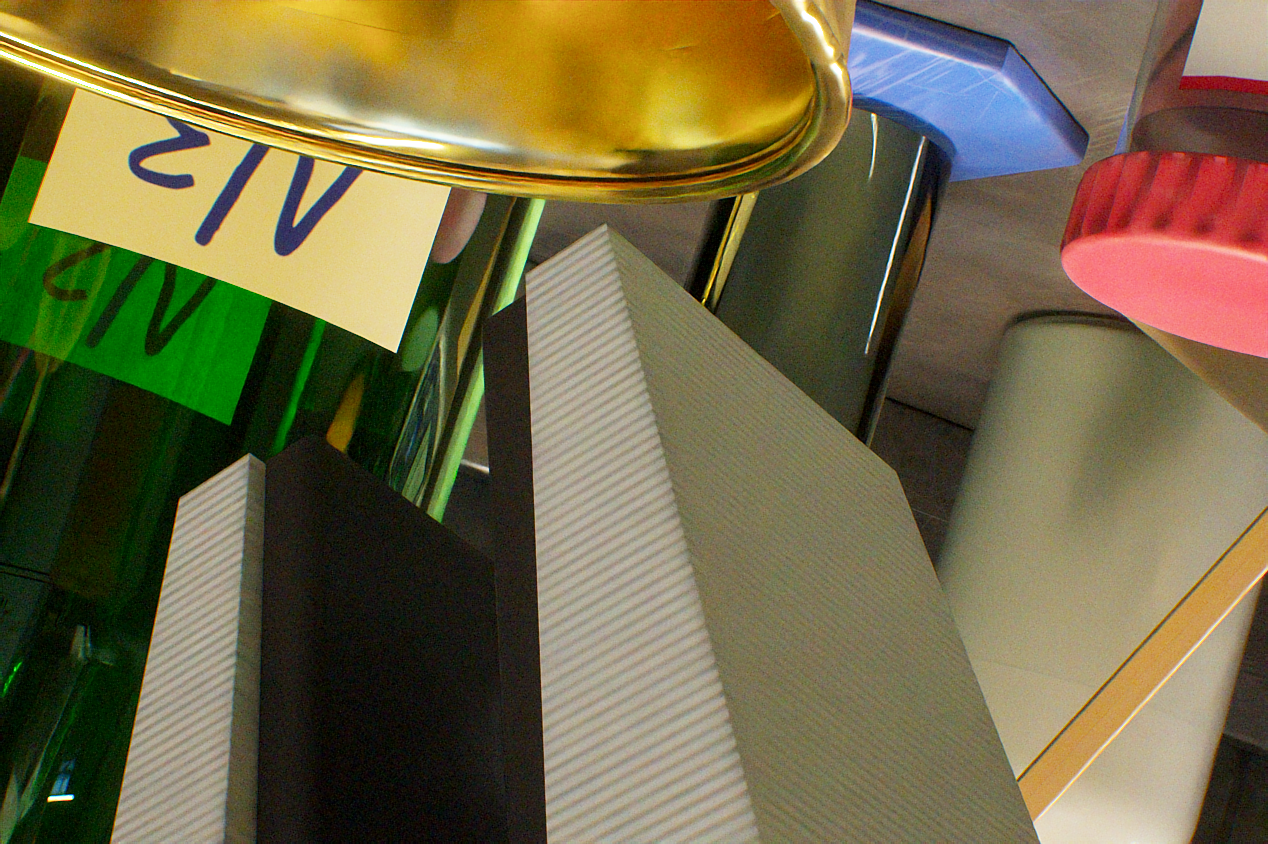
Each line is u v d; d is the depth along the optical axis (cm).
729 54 16.2
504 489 6.5
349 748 6.6
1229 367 56.6
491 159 17.8
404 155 18.2
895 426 78.2
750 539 6.2
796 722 5.8
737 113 16.0
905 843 5.8
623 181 17.2
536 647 6.1
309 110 18.3
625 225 68.0
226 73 18.4
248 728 6.7
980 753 6.6
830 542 6.7
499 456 6.6
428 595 7.3
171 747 6.7
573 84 17.4
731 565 6.0
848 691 6.1
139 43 18.4
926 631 6.9
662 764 5.5
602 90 17.2
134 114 33.3
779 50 15.5
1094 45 46.5
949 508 78.6
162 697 6.9
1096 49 46.7
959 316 66.9
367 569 7.1
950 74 47.8
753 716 5.6
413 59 18.1
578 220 68.9
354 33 18.2
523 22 17.7
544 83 17.6
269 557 7.0
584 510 6.2
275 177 33.5
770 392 7.0
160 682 6.9
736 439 6.6
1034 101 48.7
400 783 6.7
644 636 5.8
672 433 6.2
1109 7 44.6
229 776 6.5
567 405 6.5
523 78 17.7
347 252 33.9
